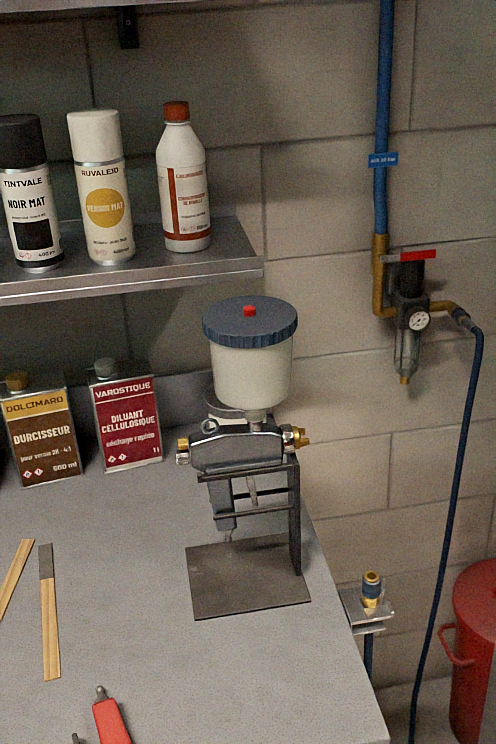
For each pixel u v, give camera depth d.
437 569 1.733
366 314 1.371
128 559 1.095
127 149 1.157
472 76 1.192
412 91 1.191
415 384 1.466
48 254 1.010
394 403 1.480
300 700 0.878
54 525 1.168
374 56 1.152
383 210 1.222
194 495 1.217
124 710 0.877
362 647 1.821
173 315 1.306
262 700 0.880
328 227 1.275
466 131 1.234
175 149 0.992
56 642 0.965
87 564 1.090
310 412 1.456
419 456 1.557
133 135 1.148
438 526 1.665
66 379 1.331
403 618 1.795
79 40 1.072
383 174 1.203
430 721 1.829
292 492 0.986
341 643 0.947
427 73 1.178
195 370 1.355
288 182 1.225
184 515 1.175
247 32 1.104
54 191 1.169
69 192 1.173
